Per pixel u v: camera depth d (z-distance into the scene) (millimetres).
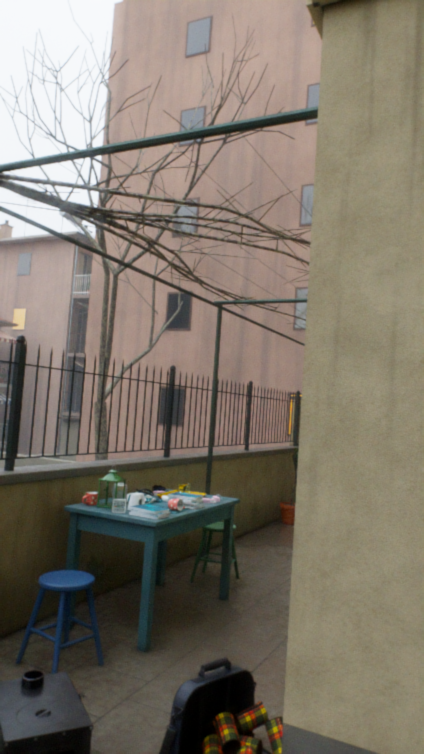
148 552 3270
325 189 1748
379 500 1596
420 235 1611
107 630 3494
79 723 1905
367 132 1705
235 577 4796
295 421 8419
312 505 1678
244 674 2406
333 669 1610
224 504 4052
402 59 1678
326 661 1620
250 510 6660
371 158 1693
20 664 2972
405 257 1624
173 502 3595
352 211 1704
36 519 3517
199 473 5464
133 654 3182
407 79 1666
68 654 3127
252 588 4527
